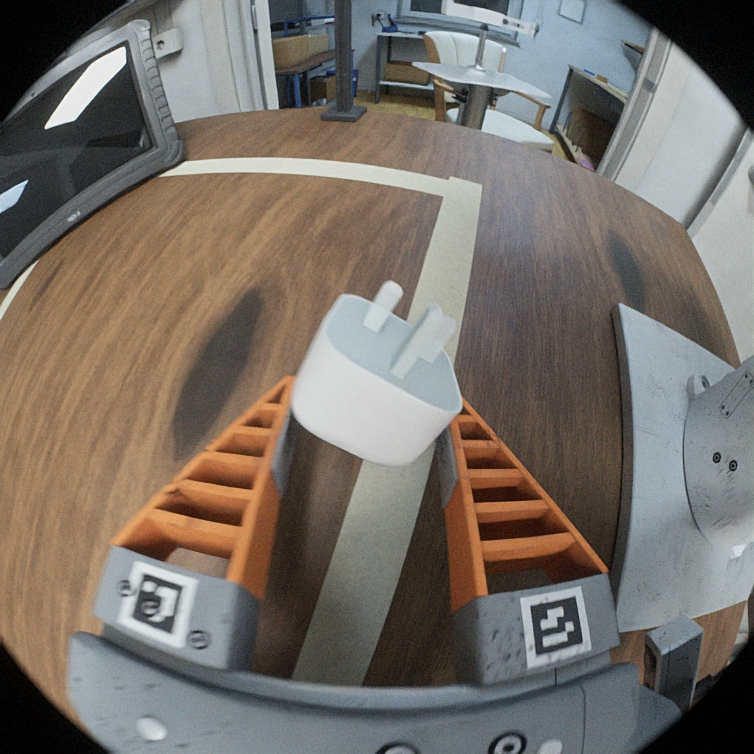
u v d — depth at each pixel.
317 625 0.150
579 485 0.187
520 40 1.611
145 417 0.198
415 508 0.182
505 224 0.294
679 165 0.427
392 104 2.389
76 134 0.217
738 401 0.134
